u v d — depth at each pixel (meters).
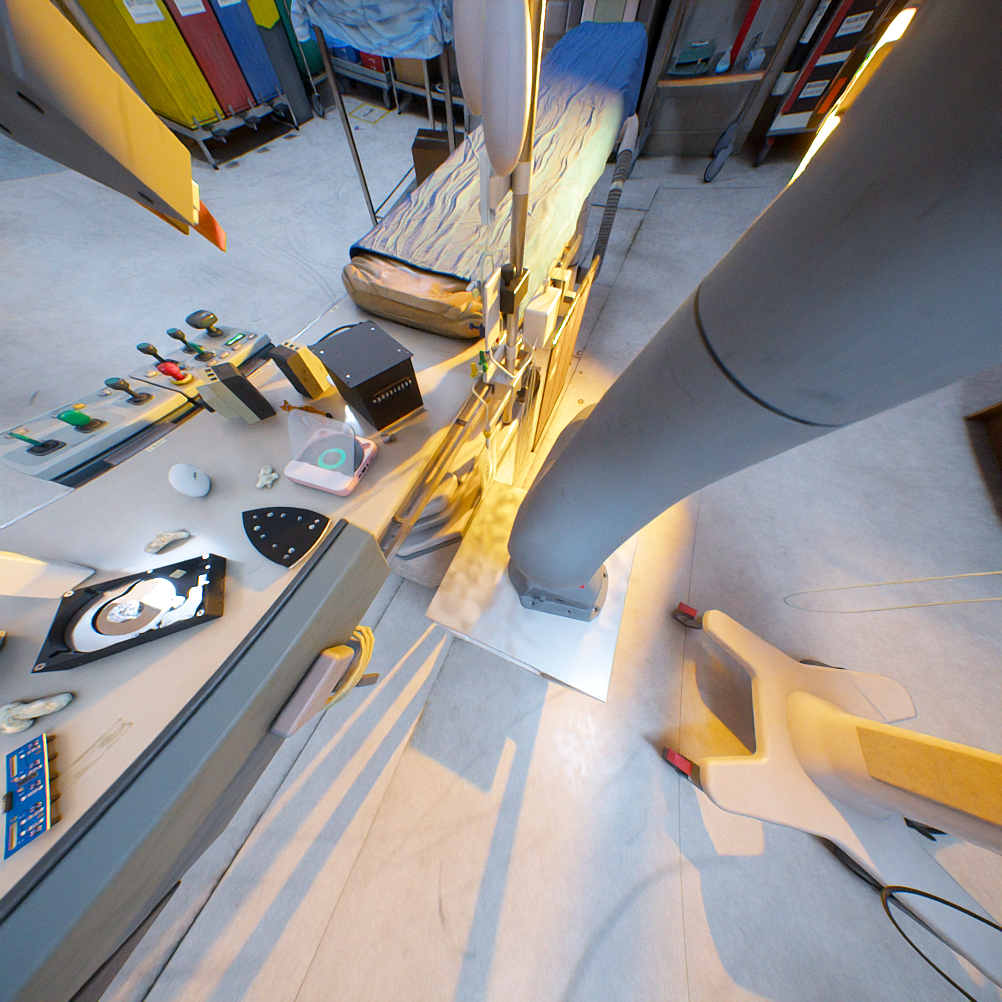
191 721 0.194
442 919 0.868
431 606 0.604
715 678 1.110
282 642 0.215
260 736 0.257
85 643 0.422
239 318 2.148
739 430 0.156
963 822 0.681
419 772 0.986
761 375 0.136
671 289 2.312
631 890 0.890
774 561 1.316
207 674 0.414
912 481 1.494
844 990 0.860
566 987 0.833
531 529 0.271
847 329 0.118
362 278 0.744
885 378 0.125
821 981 0.861
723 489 1.490
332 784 0.982
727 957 0.860
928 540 1.362
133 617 0.437
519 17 0.284
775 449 0.165
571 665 0.553
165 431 0.628
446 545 0.839
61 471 0.566
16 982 0.165
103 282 2.230
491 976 0.837
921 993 0.871
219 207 2.784
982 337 0.114
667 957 0.854
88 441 0.583
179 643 0.432
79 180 2.758
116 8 2.616
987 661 1.167
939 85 0.097
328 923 0.874
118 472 0.565
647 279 2.385
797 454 1.581
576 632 0.580
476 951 0.849
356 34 1.663
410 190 2.462
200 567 0.473
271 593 0.461
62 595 0.465
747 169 3.028
